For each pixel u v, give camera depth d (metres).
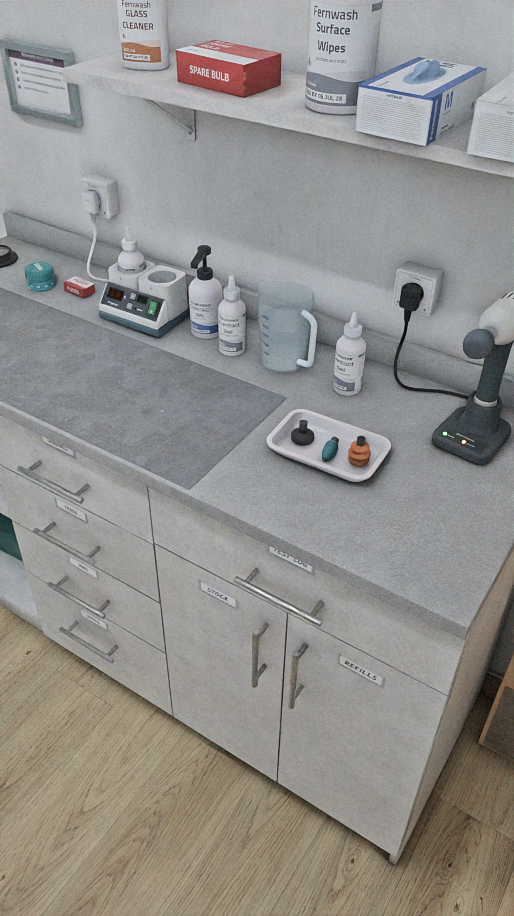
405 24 1.212
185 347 1.608
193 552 1.392
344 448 1.355
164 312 1.613
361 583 1.139
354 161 1.389
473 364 1.459
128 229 1.602
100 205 1.757
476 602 1.097
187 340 1.630
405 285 1.407
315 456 1.338
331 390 1.494
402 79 1.087
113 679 2.027
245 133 1.484
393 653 1.223
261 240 1.604
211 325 1.611
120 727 1.922
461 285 1.406
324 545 1.179
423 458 1.339
